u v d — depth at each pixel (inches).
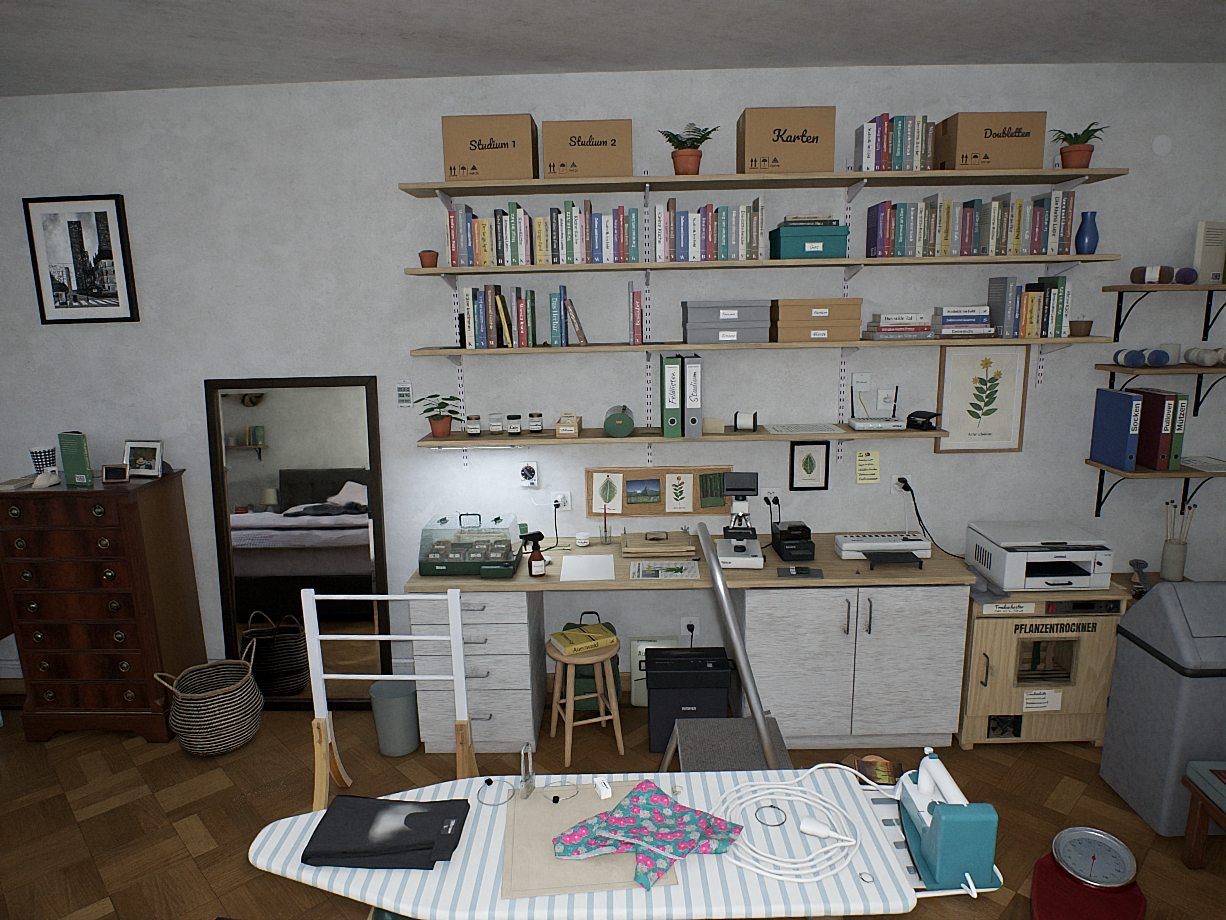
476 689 120.32
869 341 120.05
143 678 126.88
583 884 47.73
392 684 128.62
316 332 131.89
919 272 128.26
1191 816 94.11
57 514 121.31
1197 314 128.83
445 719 121.46
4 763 123.11
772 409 133.33
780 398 132.92
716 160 125.20
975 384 131.06
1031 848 99.55
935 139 121.58
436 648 119.01
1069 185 120.26
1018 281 128.27
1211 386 128.10
